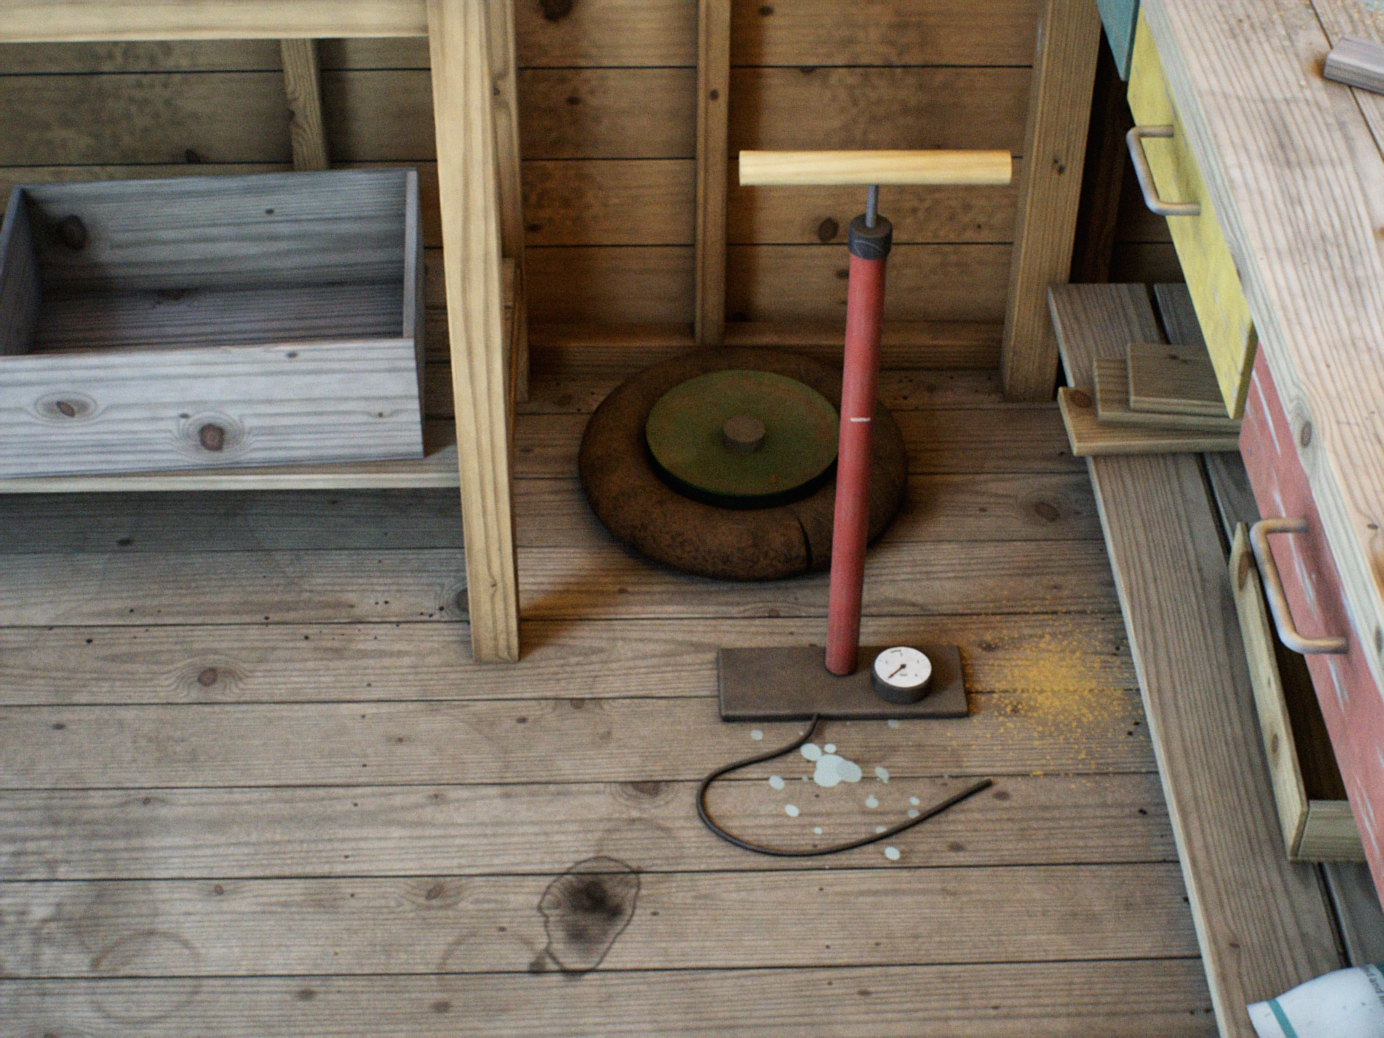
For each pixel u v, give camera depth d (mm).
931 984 2214
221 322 2608
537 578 2627
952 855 2333
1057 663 2538
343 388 2376
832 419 2725
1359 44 1760
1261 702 2216
